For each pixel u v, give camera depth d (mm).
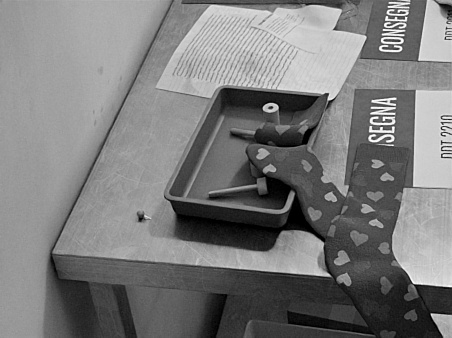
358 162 1192
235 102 1317
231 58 1384
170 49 1470
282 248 1098
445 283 1027
